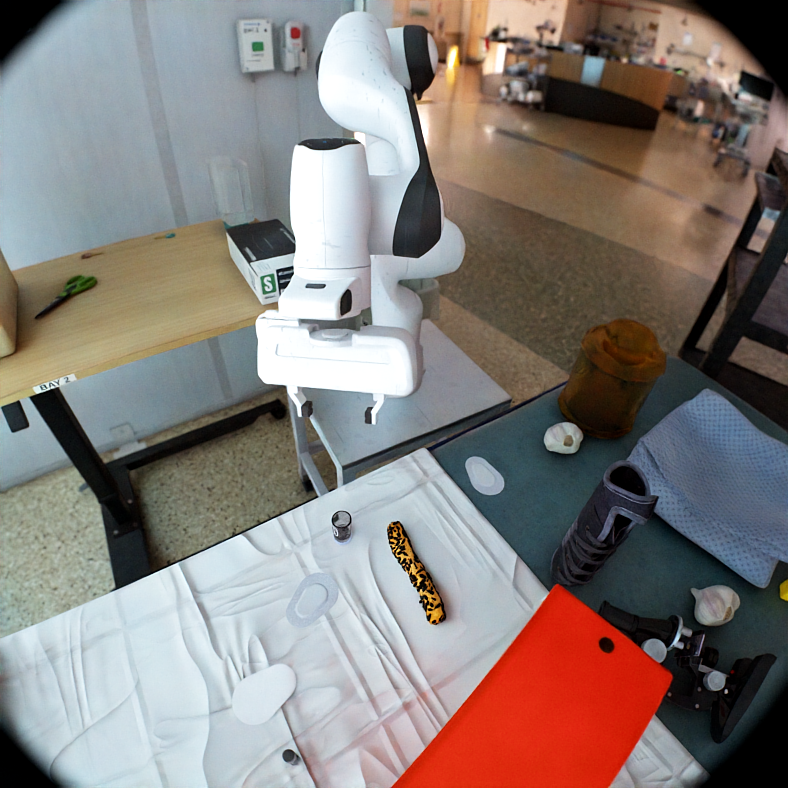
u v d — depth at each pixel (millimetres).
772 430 833
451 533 658
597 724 269
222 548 627
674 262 2927
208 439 1581
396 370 504
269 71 1130
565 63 6679
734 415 762
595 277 2684
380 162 785
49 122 930
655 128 6845
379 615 567
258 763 438
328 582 598
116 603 557
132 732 449
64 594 1181
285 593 585
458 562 624
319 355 523
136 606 558
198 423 1698
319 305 423
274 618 560
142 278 927
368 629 554
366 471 1552
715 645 531
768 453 728
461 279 2598
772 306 1201
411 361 497
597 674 294
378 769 439
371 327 524
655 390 914
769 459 722
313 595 582
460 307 2368
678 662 501
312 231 443
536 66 6688
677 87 9096
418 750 454
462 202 3567
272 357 535
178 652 521
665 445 716
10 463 1389
